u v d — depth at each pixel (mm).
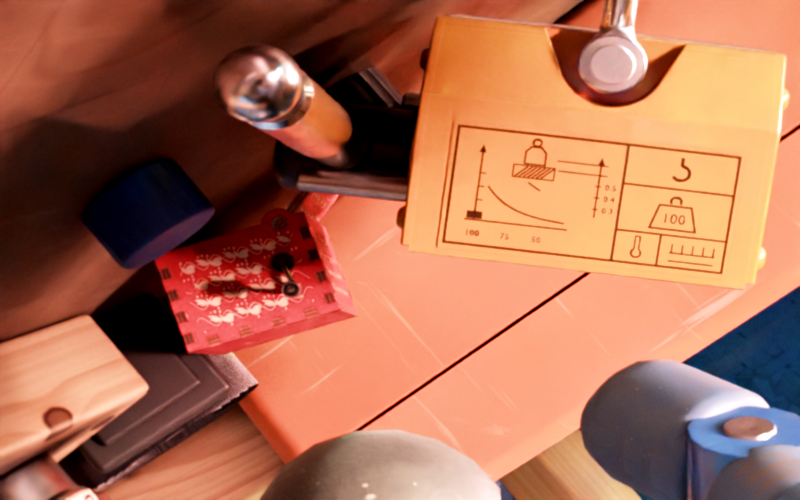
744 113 434
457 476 121
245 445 1031
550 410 644
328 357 672
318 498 119
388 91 493
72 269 492
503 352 644
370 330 662
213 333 548
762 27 583
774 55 442
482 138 436
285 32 400
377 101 488
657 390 225
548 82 437
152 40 341
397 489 118
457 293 646
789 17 579
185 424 618
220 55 383
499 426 652
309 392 678
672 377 227
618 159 435
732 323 617
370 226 654
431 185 440
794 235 596
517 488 1169
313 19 405
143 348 600
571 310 631
